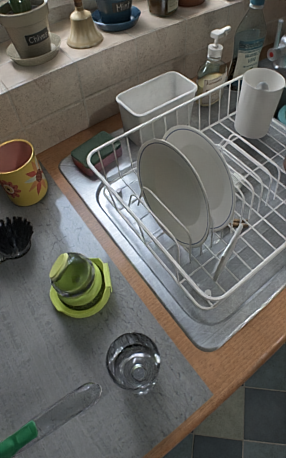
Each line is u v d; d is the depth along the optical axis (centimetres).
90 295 44.4
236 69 72.0
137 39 62.5
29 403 40.6
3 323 46.9
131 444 37.7
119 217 57.8
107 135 64.4
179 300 48.8
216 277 46.2
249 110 59.0
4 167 57.4
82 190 60.6
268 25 84.7
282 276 49.3
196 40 72.5
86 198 59.5
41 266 52.1
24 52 55.9
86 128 70.9
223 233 55.1
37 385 41.9
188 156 47.3
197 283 50.2
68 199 59.9
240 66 71.2
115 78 66.1
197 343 44.2
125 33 63.2
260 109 57.7
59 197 60.2
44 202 59.7
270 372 123.3
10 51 58.5
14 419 39.5
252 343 44.1
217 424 113.9
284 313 46.3
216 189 45.3
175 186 45.5
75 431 38.6
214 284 50.0
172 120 65.0
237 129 65.1
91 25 58.7
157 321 46.5
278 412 114.9
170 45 68.9
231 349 43.8
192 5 69.8
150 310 47.5
